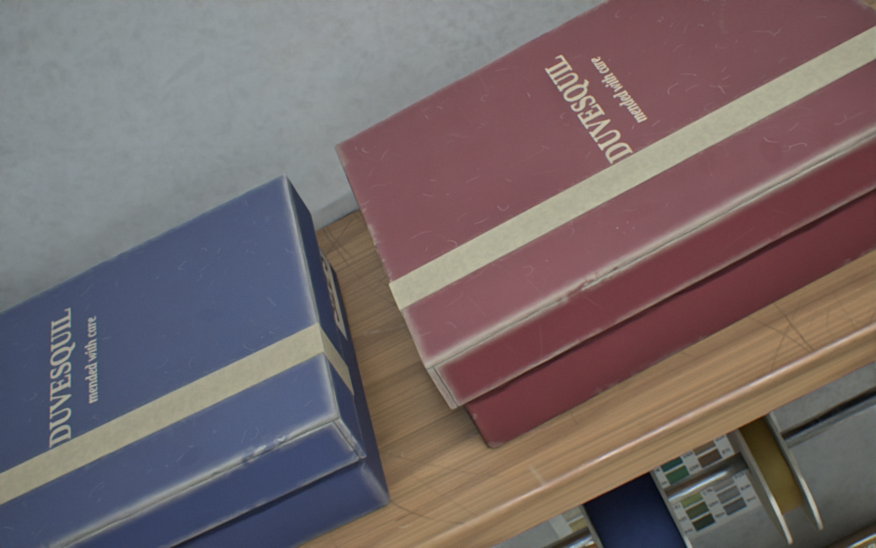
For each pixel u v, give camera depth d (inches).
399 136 25.75
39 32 25.24
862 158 21.27
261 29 26.25
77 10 25.17
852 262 22.72
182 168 27.58
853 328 21.77
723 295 22.35
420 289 22.50
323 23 26.48
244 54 26.46
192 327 24.21
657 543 28.55
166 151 27.28
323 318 23.61
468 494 22.51
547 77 25.21
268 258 24.73
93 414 23.61
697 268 21.64
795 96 22.18
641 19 25.31
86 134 26.65
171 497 21.65
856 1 23.25
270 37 26.39
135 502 21.68
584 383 22.63
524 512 22.20
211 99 26.85
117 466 22.44
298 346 22.71
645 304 21.78
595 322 21.71
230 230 25.79
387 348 25.69
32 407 24.42
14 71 25.57
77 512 22.05
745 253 21.73
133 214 27.93
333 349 23.15
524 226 22.57
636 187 22.19
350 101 27.60
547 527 36.39
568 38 25.80
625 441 22.00
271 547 23.01
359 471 22.38
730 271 22.09
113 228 28.01
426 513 22.58
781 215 21.48
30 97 25.94
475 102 25.55
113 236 28.12
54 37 25.37
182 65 26.29
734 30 24.01
